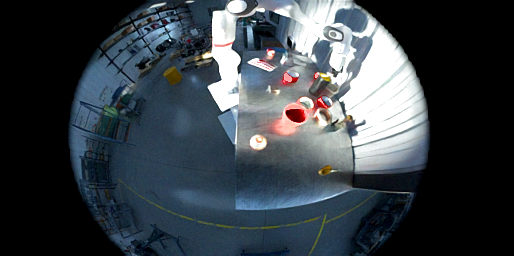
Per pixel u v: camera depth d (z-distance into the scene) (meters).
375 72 0.155
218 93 0.689
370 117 0.288
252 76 0.582
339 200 1.015
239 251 0.798
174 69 1.498
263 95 0.531
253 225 1.008
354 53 0.219
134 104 1.499
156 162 1.301
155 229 0.706
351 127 0.453
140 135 1.467
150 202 1.041
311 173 0.404
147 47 1.980
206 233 0.935
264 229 0.976
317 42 0.501
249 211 1.087
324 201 1.053
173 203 1.090
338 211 0.941
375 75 0.166
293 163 0.423
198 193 1.167
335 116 0.488
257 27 1.271
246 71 0.601
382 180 0.155
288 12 0.127
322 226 0.881
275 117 0.490
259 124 0.481
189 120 1.502
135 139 1.444
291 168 0.416
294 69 0.611
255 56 0.670
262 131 0.470
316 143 0.445
